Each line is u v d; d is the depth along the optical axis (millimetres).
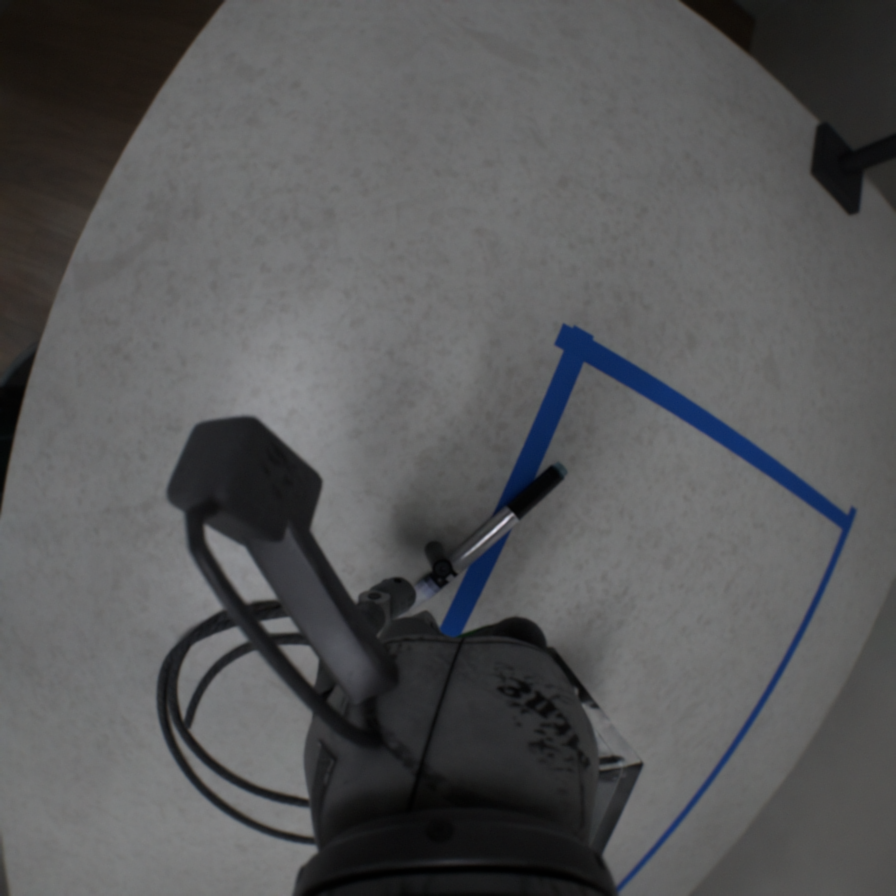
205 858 241
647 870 324
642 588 263
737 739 310
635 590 262
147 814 229
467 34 199
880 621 381
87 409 195
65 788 216
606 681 269
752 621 288
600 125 219
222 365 206
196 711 226
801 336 263
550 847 52
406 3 190
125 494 204
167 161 184
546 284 227
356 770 71
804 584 295
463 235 216
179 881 241
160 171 184
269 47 183
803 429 273
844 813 307
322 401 216
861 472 294
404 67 197
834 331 269
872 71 538
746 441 263
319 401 216
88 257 184
